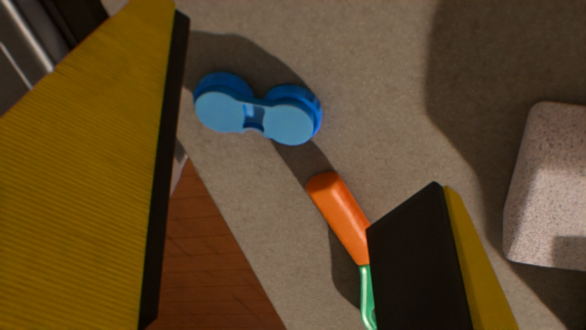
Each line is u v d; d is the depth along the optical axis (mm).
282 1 243
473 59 251
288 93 271
